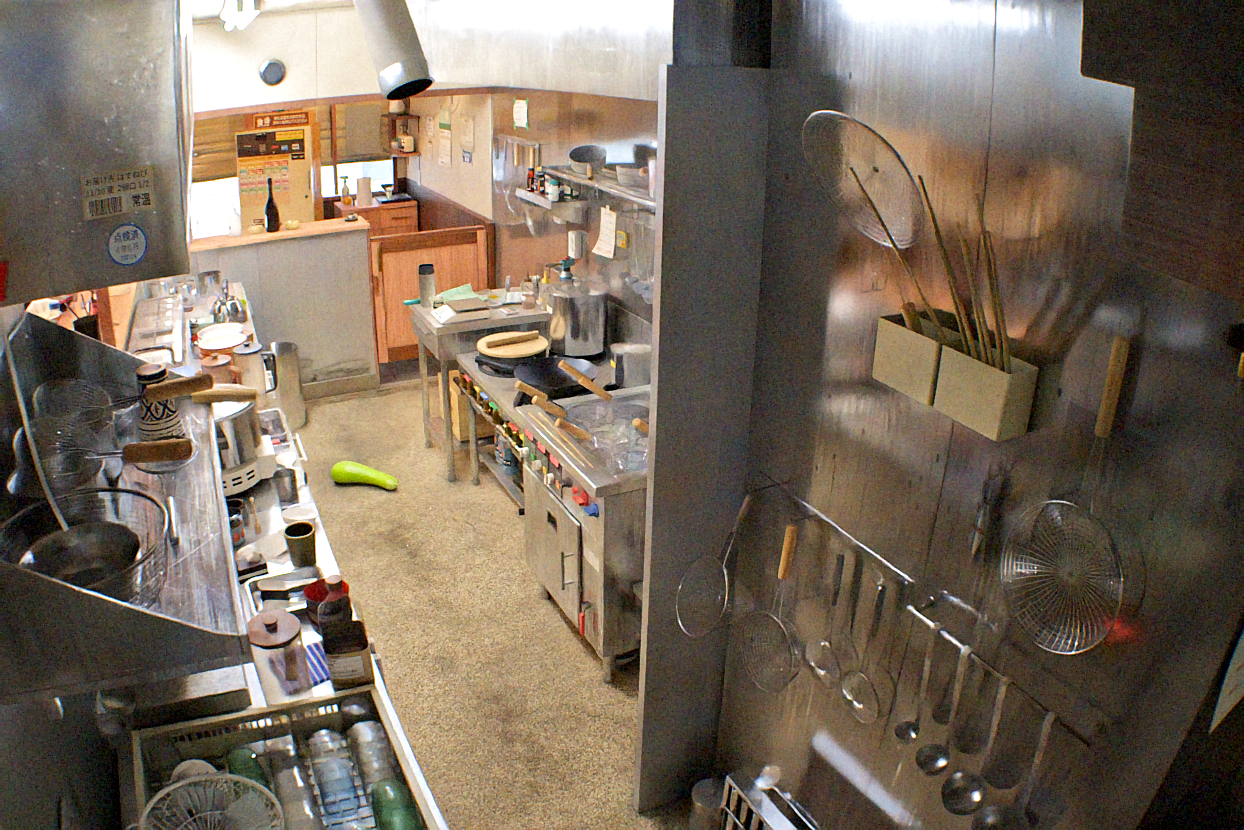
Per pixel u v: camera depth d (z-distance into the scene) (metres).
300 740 1.567
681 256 1.788
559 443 2.858
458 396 4.232
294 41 4.410
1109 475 1.138
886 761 1.700
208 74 4.256
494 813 2.377
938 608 1.516
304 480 2.511
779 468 1.920
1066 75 1.074
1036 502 1.277
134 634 0.864
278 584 2.037
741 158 1.766
